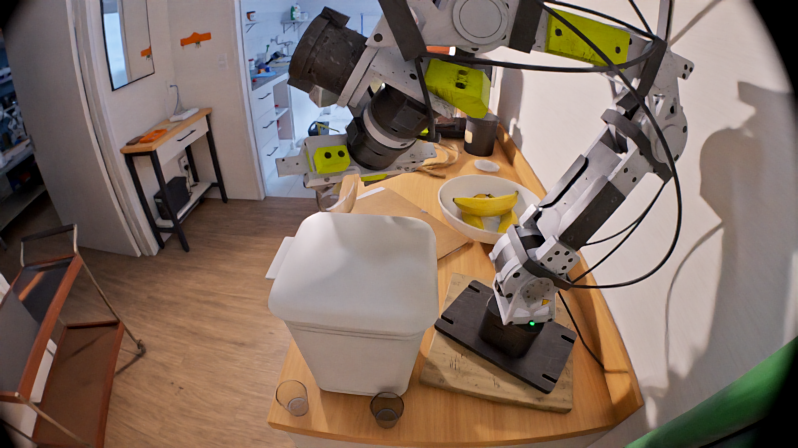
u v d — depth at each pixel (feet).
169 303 5.293
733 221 0.661
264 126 8.261
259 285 5.839
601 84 1.567
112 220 5.655
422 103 0.788
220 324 5.036
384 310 0.919
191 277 5.899
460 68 0.805
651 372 1.015
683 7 0.726
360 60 0.737
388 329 0.918
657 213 1.133
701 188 0.837
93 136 4.501
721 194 0.723
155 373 4.060
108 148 4.740
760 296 0.504
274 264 1.119
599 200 0.944
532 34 0.670
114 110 4.630
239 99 6.660
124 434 3.063
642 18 0.897
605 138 1.016
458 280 1.886
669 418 0.802
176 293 5.516
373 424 1.236
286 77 9.452
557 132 2.270
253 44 9.981
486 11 0.630
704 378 0.684
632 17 1.114
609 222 1.558
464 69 0.803
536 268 1.107
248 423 3.680
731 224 0.671
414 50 0.686
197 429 3.462
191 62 6.152
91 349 3.306
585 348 1.497
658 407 0.895
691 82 0.815
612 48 0.653
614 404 1.178
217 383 4.125
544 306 1.244
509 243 1.254
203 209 7.934
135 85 5.069
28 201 7.189
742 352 0.534
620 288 1.396
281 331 5.025
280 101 9.986
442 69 0.799
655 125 0.503
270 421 1.214
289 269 1.047
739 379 0.307
